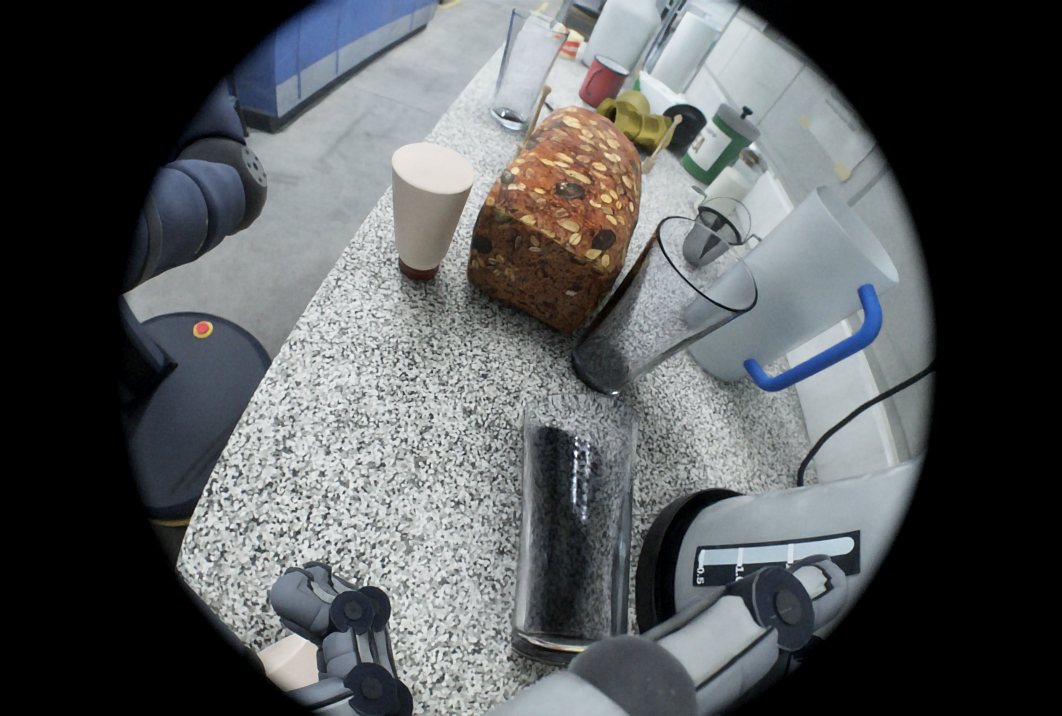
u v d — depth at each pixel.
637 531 0.285
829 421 0.402
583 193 0.286
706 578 0.217
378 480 0.240
